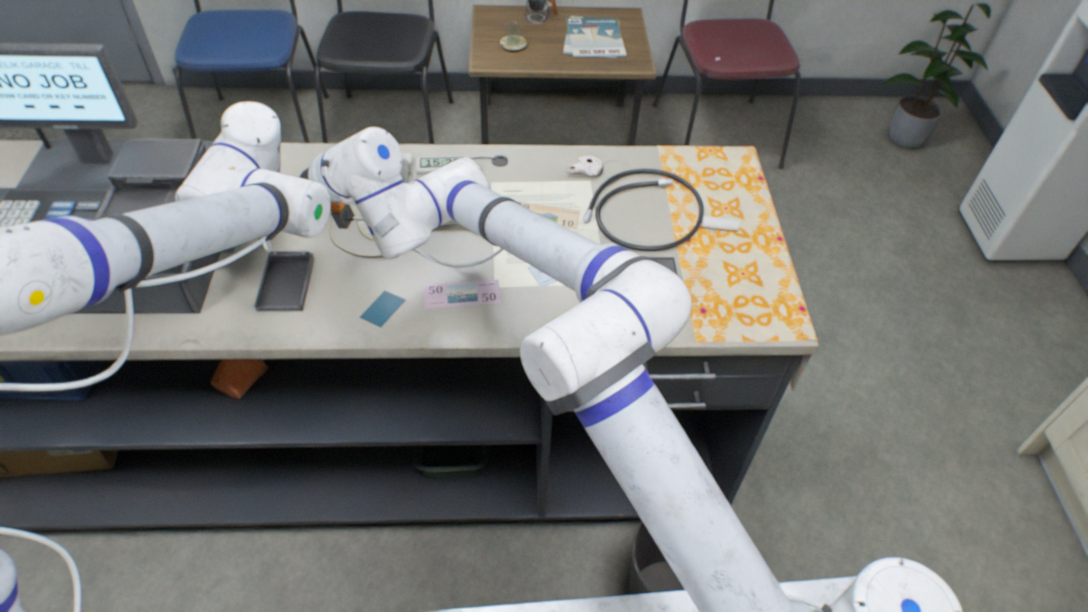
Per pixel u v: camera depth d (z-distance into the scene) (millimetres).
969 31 3076
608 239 1741
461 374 1992
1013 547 2291
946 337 2802
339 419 1891
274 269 1631
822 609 1165
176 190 1515
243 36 3026
